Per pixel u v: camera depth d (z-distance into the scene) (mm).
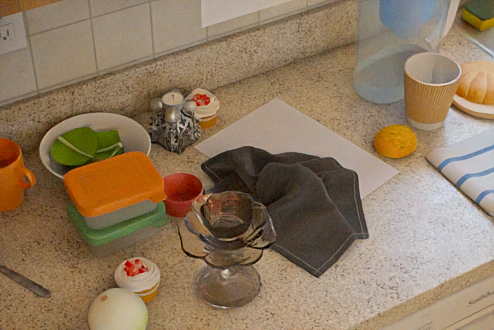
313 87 1896
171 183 1646
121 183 1513
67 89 1696
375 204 1664
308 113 1837
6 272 1519
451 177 1708
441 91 1740
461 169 1711
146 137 1690
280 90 1885
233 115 1824
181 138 1721
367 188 1691
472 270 1564
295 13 1893
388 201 1670
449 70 1799
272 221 1596
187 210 1610
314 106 1853
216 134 1781
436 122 1800
